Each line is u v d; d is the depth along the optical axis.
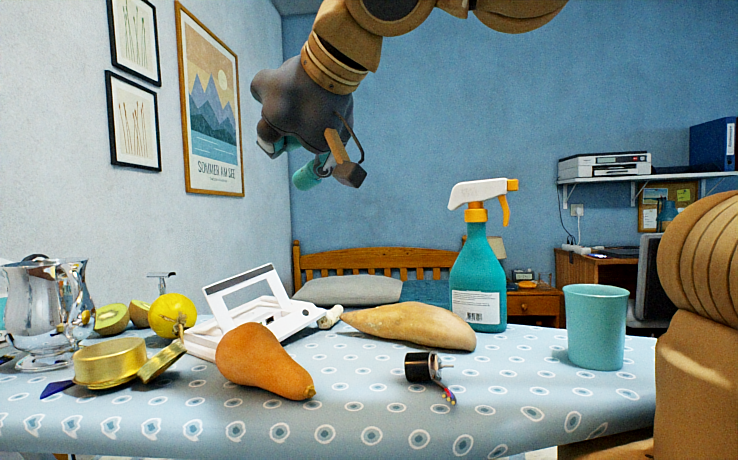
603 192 2.624
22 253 0.869
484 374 0.428
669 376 0.291
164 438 0.348
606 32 2.554
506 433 0.333
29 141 0.893
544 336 0.541
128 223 1.204
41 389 0.431
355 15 0.290
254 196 2.215
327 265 2.842
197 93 1.617
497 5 0.282
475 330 0.567
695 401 0.268
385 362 0.471
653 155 2.570
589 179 2.323
